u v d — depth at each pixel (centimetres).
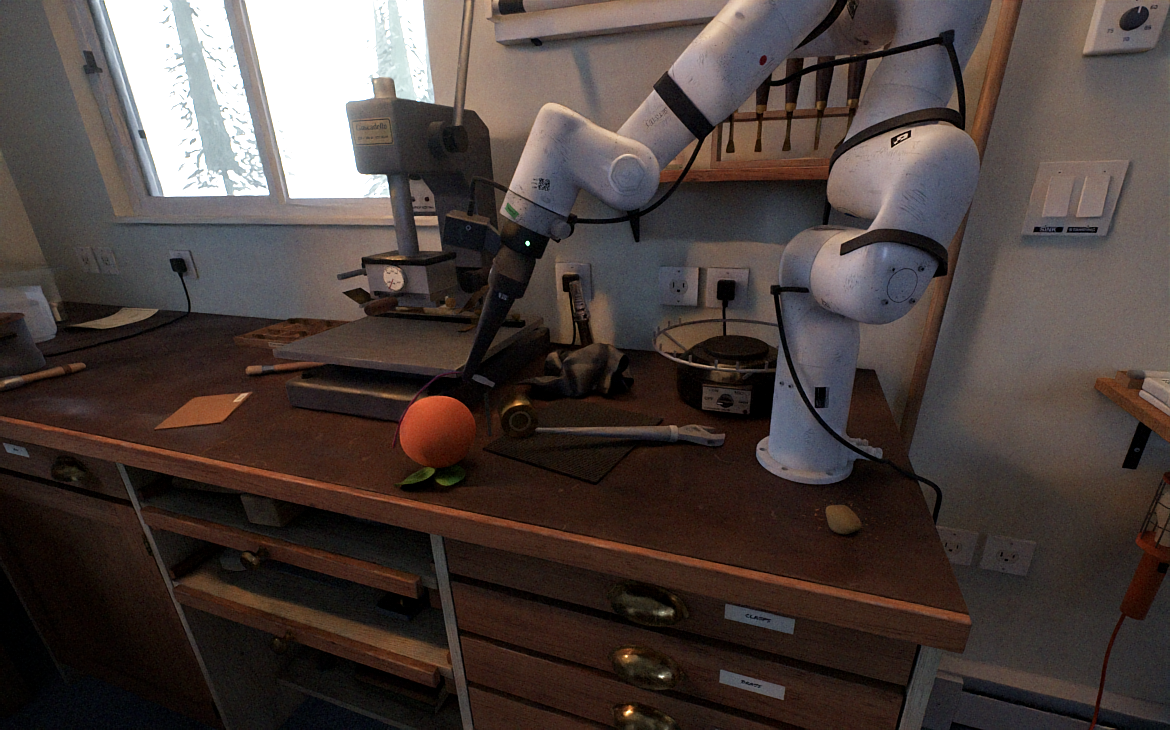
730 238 105.0
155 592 105.6
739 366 85.1
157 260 162.2
